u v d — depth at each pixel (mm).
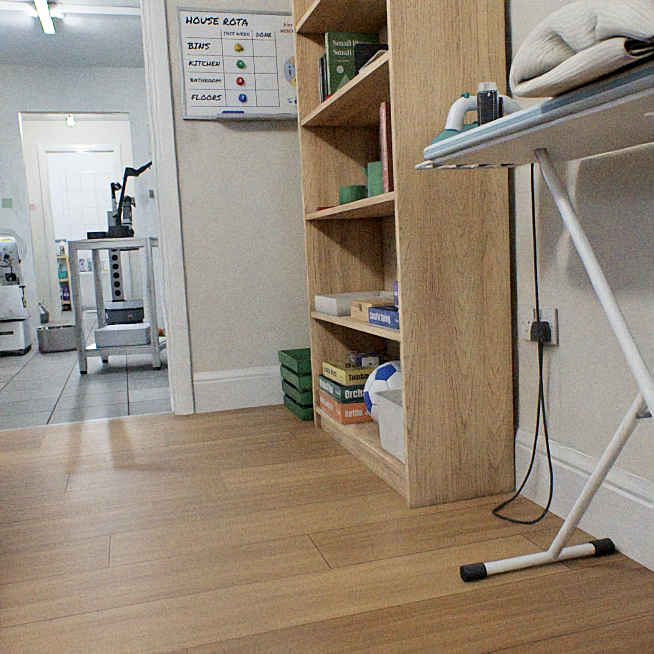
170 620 1259
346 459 2179
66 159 10218
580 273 1521
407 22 1621
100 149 8298
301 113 2456
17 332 5119
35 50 5777
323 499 1836
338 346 2574
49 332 5225
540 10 1585
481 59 1681
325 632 1192
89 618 1281
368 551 1505
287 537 1601
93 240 4057
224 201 2912
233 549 1551
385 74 1791
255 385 3003
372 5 2193
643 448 1375
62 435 2676
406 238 1669
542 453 1694
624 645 1110
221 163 2894
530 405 1755
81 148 8234
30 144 8090
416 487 1737
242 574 1426
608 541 1432
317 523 1675
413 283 1685
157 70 2775
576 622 1183
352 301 2178
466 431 1762
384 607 1266
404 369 1699
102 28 5322
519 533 1558
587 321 1511
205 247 2907
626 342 1046
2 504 1926
